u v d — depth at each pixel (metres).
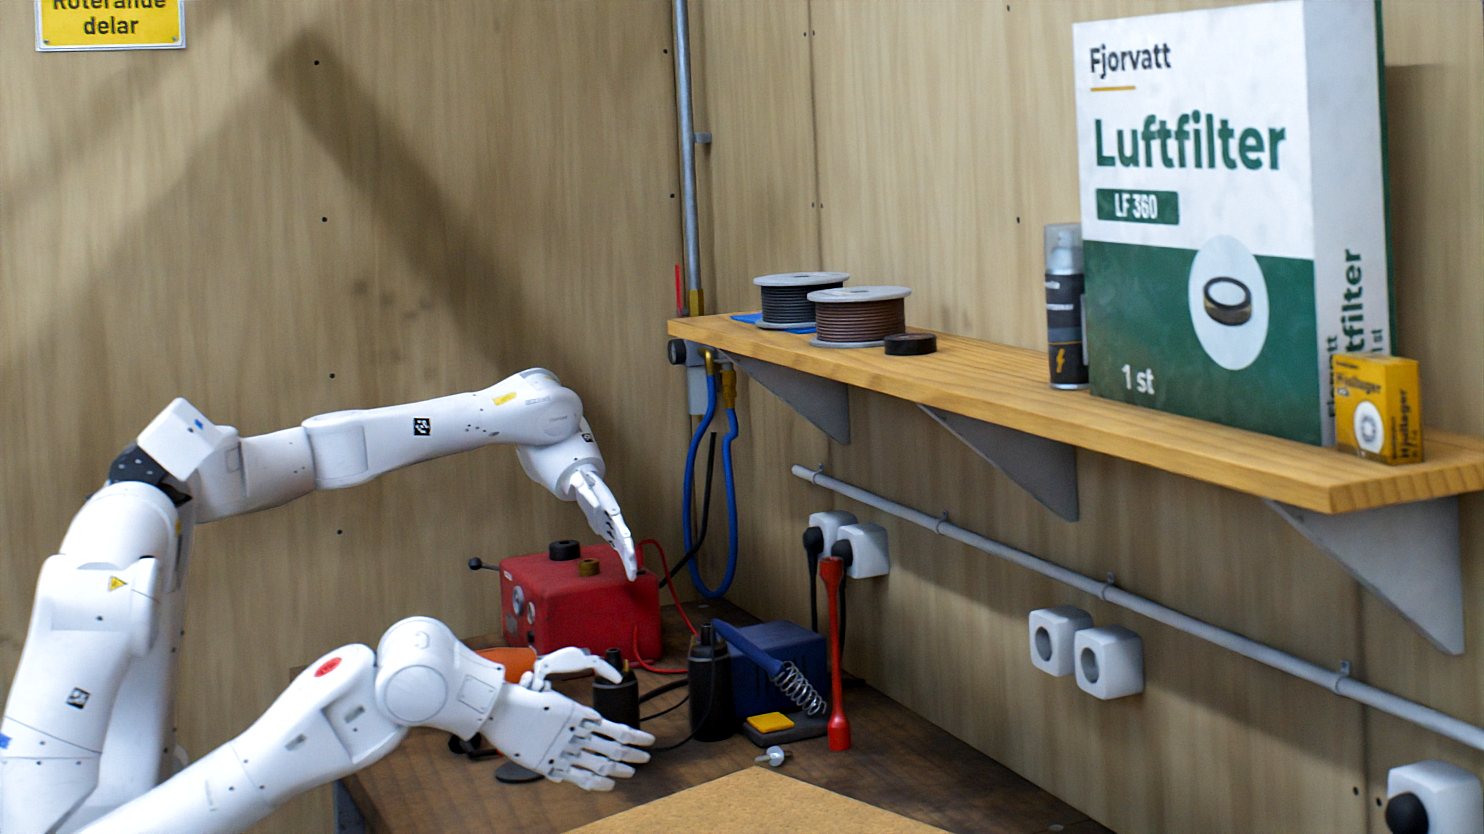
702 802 2.275
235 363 3.027
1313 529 1.555
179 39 2.994
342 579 3.096
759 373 2.692
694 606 3.190
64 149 2.922
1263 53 1.621
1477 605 1.609
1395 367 1.488
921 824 2.174
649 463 3.326
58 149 2.918
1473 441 1.570
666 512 3.338
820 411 2.732
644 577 2.876
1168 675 2.037
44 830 1.786
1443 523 1.615
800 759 2.422
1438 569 1.612
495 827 2.238
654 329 3.332
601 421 3.289
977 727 2.438
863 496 2.674
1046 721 2.278
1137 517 2.077
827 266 2.798
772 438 3.023
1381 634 1.722
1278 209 1.612
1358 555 1.575
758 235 3.037
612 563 2.962
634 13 3.323
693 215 3.197
